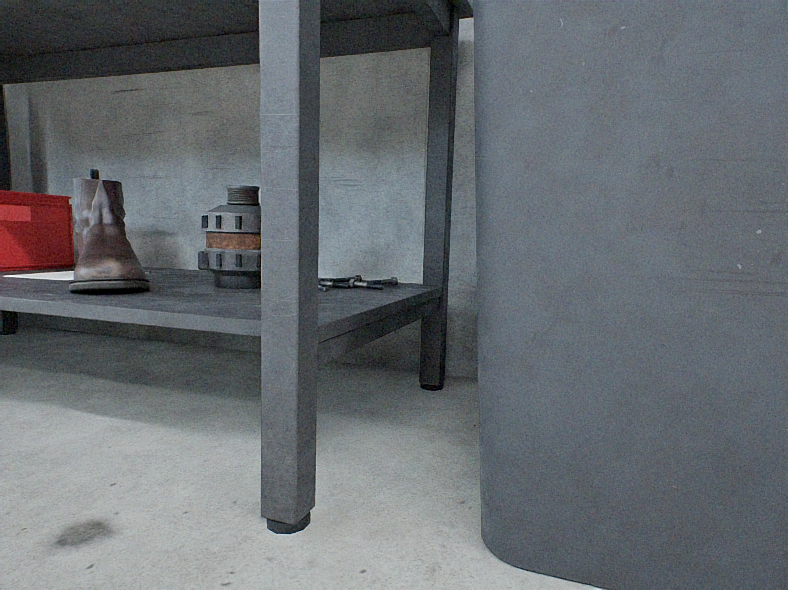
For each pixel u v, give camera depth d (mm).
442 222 1057
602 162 438
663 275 437
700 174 418
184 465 726
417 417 937
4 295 763
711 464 448
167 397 1014
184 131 1412
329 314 668
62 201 1247
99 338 1530
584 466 481
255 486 671
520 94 451
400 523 594
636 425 462
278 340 546
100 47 1324
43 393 1023
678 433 452
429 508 628
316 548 544
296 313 536
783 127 397
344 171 1263
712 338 433
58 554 529
